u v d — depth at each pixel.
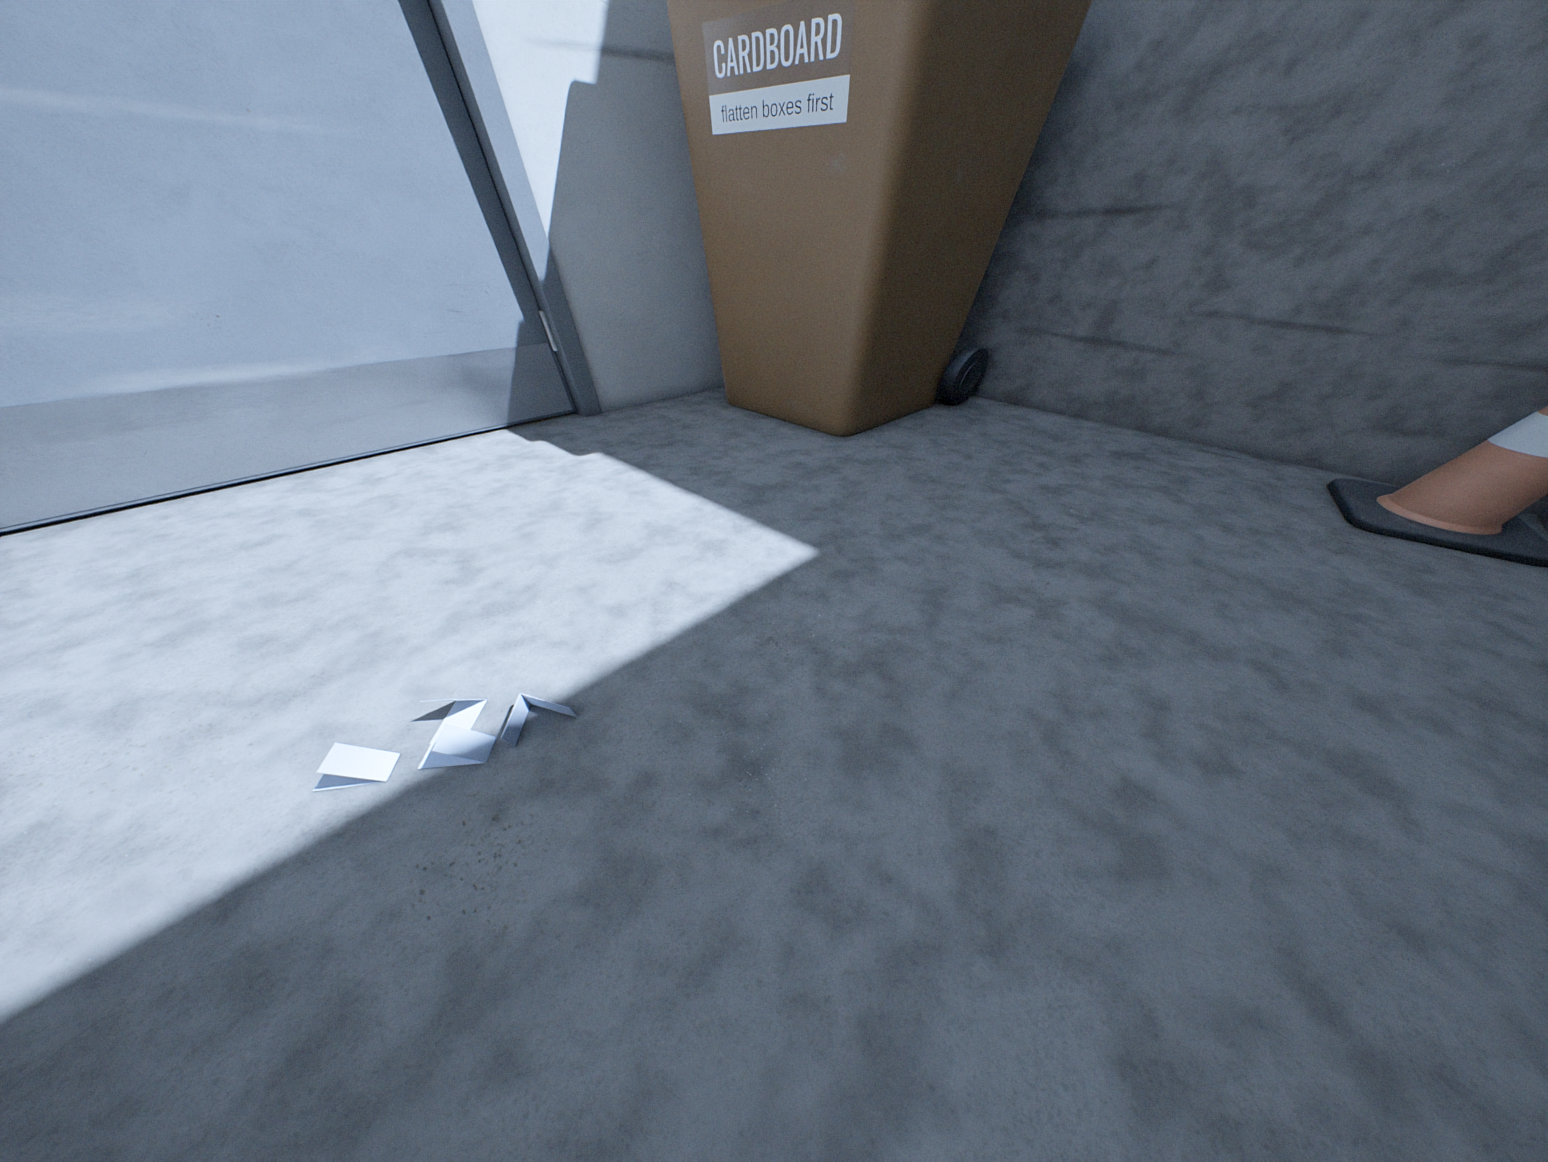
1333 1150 0.267
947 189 0.825
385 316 0.858
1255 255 0.942
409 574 0.667
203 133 0.624
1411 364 0.905
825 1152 0.261
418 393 0.962
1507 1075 0.294
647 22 0.844
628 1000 0.310
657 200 1.032
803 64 0.695
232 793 0.411
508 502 0.843
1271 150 0.853
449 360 0.965
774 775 0.439
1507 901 0.372
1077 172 1.026
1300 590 0.699
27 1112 0.264
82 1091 0.271
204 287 0.699
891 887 0.368
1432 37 0.703
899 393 1.187
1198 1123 0.274
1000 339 1.329
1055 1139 0.268
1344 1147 0.268
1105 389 1.246
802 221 0.852
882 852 0.388
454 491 0.870
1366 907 0.366
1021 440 1.173
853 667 0.550
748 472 0.974
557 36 0.777
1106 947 0.341
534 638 0.573
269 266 0.730
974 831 0.404
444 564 0.688
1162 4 0.829
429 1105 0.271
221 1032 0.292
